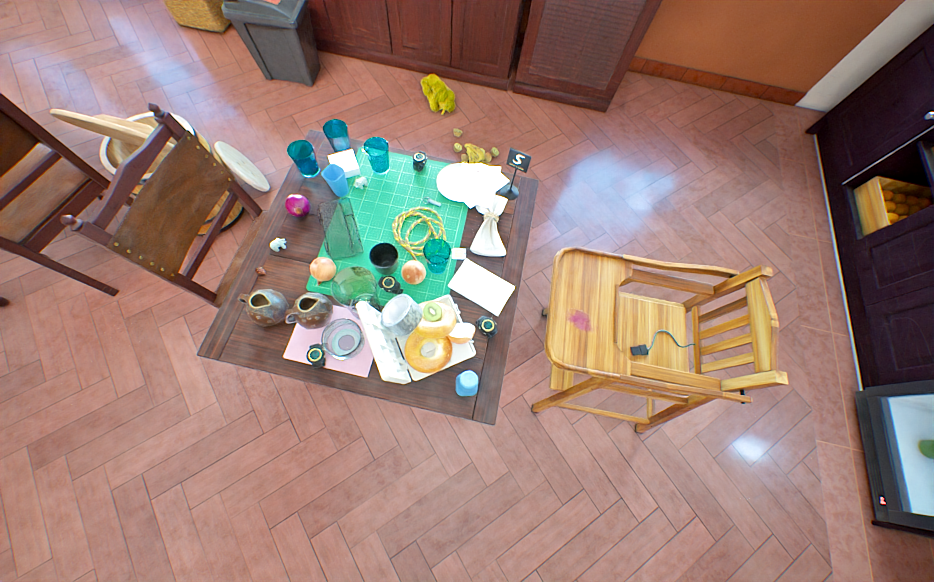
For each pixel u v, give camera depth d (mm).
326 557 1525
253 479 1610
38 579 1439
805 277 2170
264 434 1678
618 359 1118
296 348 1083
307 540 1542
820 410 1884
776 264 2190
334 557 1527
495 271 1221
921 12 2087
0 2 2566
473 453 1705
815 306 2103
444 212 1288
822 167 2477
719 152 2487
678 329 1392
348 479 1634
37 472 1568
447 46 2356
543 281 2050
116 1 2644
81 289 1867
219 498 1576
